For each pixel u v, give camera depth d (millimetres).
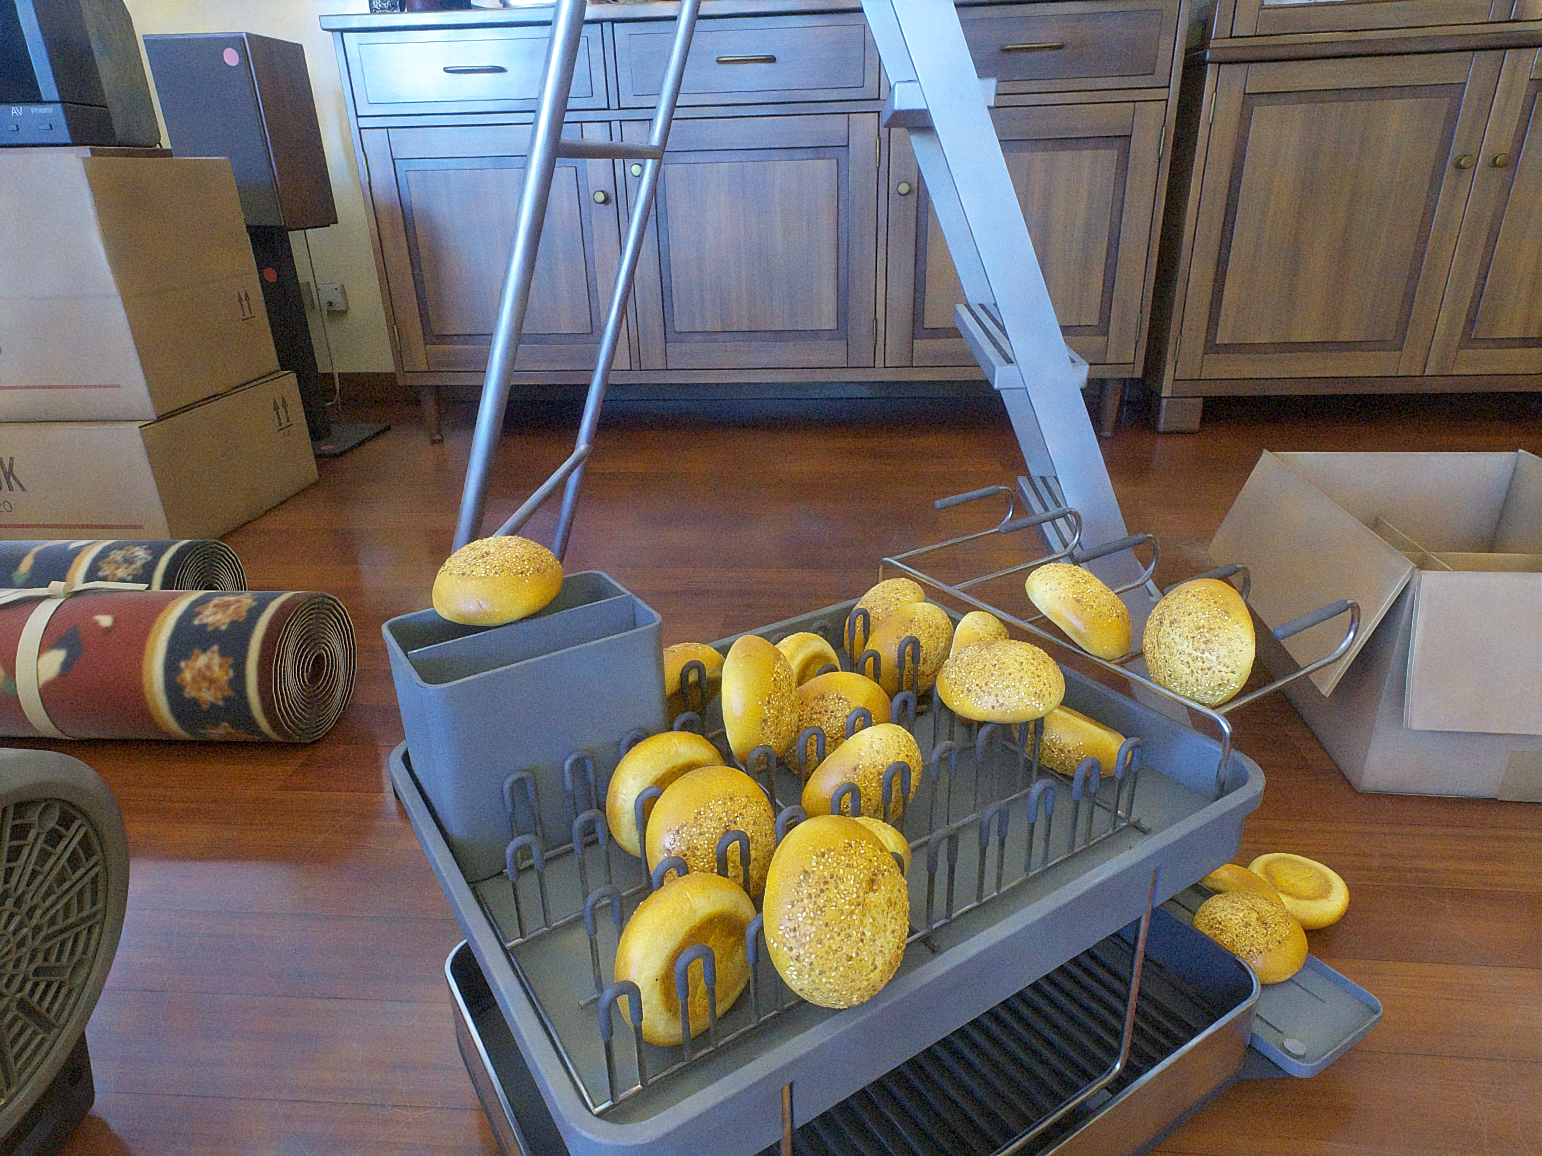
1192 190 2042
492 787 516
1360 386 2170
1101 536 868
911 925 489
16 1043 576
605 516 1835
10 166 1460
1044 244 2035
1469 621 887
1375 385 2167
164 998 784
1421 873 876
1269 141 1997
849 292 2105
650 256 2111
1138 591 885
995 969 453
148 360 1589
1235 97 1969
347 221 2636
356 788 1041
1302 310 2119
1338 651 589
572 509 1370
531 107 2014
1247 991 640
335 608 1150
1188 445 2165
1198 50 1995
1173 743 595
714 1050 420
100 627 1060
